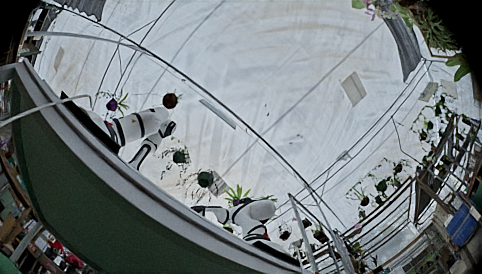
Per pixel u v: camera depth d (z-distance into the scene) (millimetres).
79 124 234
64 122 206
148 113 555
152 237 394
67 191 339
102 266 744
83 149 227
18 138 203
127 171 283
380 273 2848
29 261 367
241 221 741
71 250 662
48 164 285
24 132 213
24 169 293
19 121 178
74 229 494
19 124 184
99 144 259
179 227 305
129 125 488
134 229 384
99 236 461
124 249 477
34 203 428
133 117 511
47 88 168
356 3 955
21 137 220
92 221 406
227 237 371
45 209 479
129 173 285
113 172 263
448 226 521
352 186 3024
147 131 565
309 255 1445
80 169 224
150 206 287
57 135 183
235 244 376
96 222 403
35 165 295
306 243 1588
